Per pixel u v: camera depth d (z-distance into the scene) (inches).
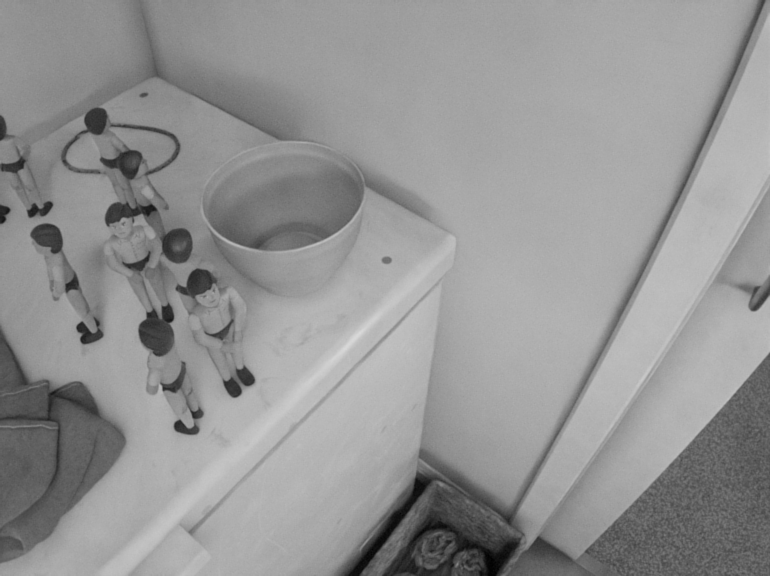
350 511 37.21
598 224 24.74
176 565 18.66
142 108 33.78
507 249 29.26
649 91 19.70
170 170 30.14
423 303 28.51
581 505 43.12
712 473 54.99
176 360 18.19
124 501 19.22
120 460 20.16
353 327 24.15
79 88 36.12
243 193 25.42
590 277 26.85
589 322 28.65
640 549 50.41
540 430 37.28
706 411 29.30
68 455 19.21
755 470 55.08
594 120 21.85
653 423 32.54
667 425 31.88
